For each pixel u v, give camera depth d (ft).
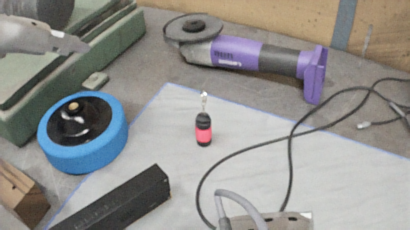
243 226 0.842
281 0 2.313
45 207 1.314
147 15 2.749
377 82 2.009
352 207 1.340
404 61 2.119
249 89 1.964
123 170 1.506
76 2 2.130
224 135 1.683
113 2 2.137
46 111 1.724
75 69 1.859
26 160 1.553
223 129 1.714
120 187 1.241
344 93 1.940
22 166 1.522
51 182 1.456
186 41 1.897
